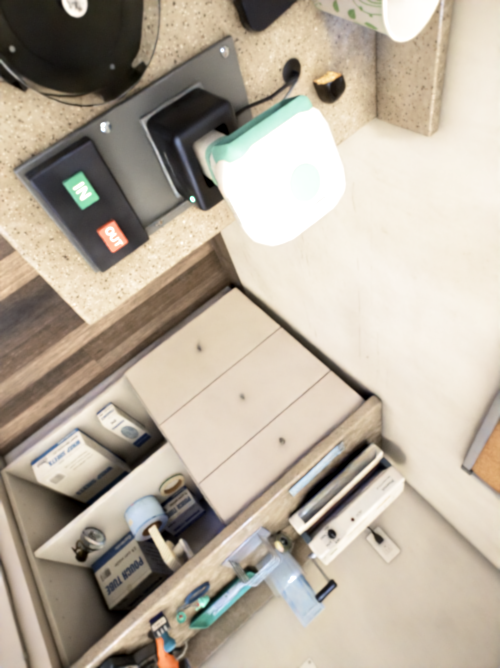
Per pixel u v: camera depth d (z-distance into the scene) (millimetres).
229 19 393
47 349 1555
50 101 345
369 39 502
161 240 488
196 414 1521
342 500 1536
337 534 1414
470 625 1444
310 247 1058
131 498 1558
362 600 1562
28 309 1419
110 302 495
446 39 451
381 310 971
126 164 407
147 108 389
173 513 1683
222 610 1603
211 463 1401
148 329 1802
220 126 389
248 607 1626
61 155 358
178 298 1804
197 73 398
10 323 1409
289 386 1487
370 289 949
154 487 1612
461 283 692
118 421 1733
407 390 1143
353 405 1387
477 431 973
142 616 1174
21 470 1666
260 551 1500
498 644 1399
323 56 477
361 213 791
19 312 1406
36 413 1698
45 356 1568
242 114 451
